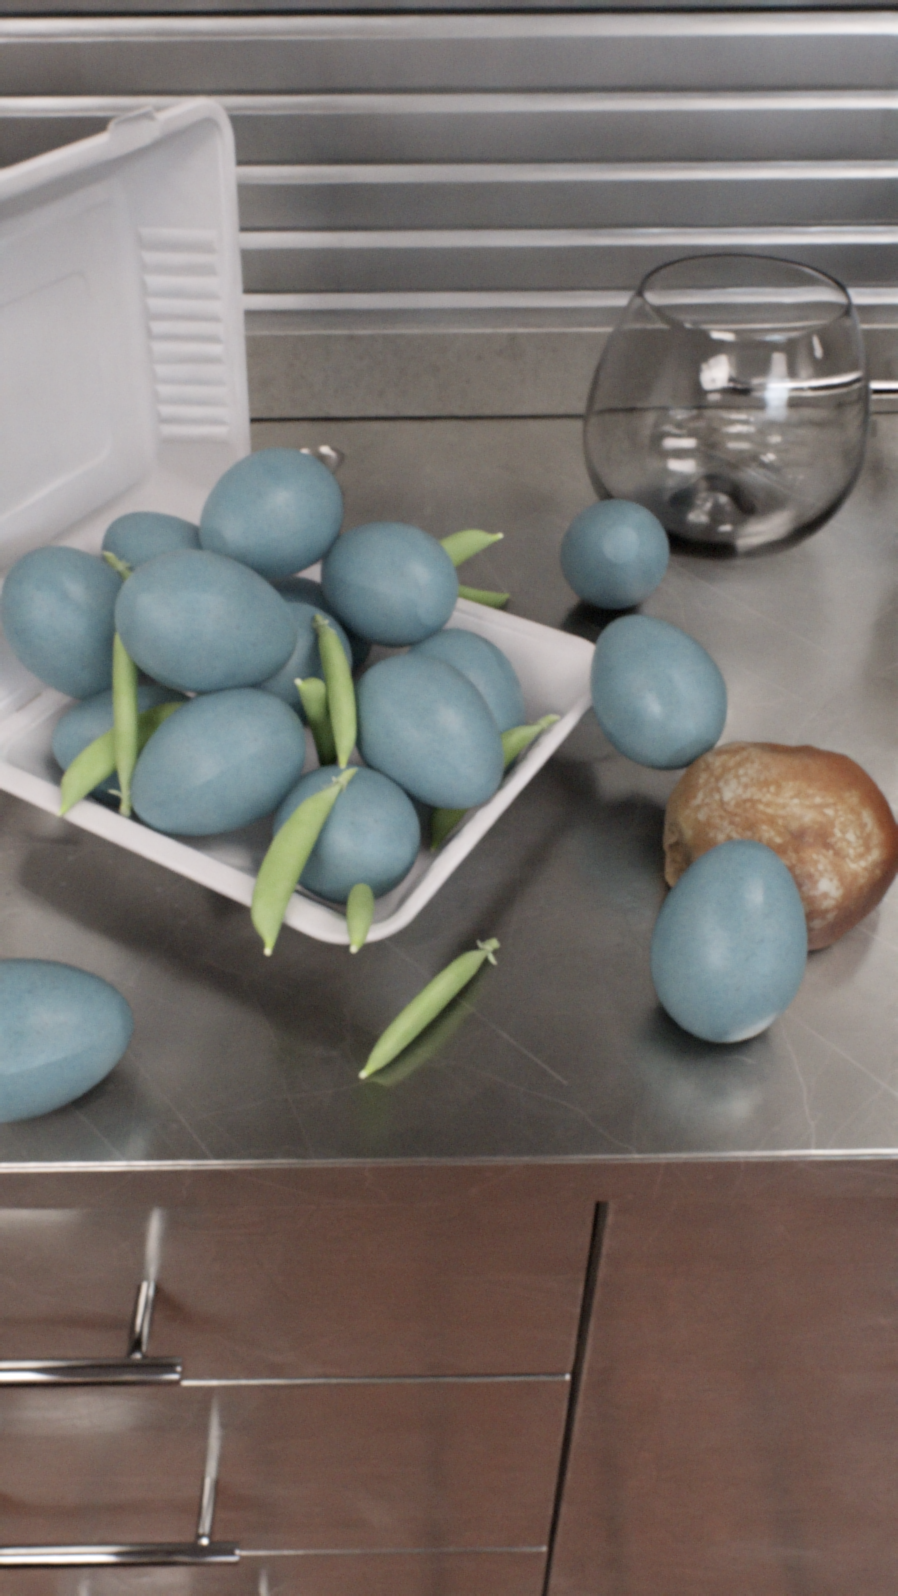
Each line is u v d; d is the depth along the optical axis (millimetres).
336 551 615
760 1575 846
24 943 554
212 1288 579
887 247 850
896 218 838
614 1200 497
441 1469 719
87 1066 465
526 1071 504
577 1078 502
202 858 533
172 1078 502
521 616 732
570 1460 717
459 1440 693
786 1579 852
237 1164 477
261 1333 608
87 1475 718
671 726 567
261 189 820
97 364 613
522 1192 492
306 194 823
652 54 773
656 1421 681
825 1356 633
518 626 654
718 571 765
